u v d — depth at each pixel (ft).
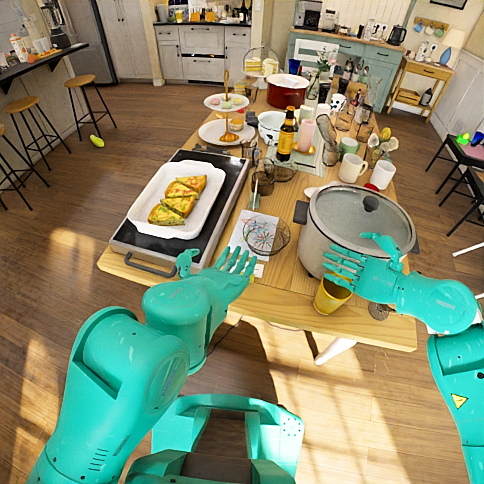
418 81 9.903
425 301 1.036
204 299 0.905
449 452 3.071
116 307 0.810
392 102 10.179
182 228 2.320
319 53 4.191
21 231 5.763
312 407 3.641
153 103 10.392
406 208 6.505
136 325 0.768
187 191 2.496
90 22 9.547
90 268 5.147
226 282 1.296
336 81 5.360
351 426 3.431
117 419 0.568
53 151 8.146
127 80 12.392
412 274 1.185
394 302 1.271
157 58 10.728
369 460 3.111
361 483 2.928
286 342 4.325
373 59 8.844
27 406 3.403
